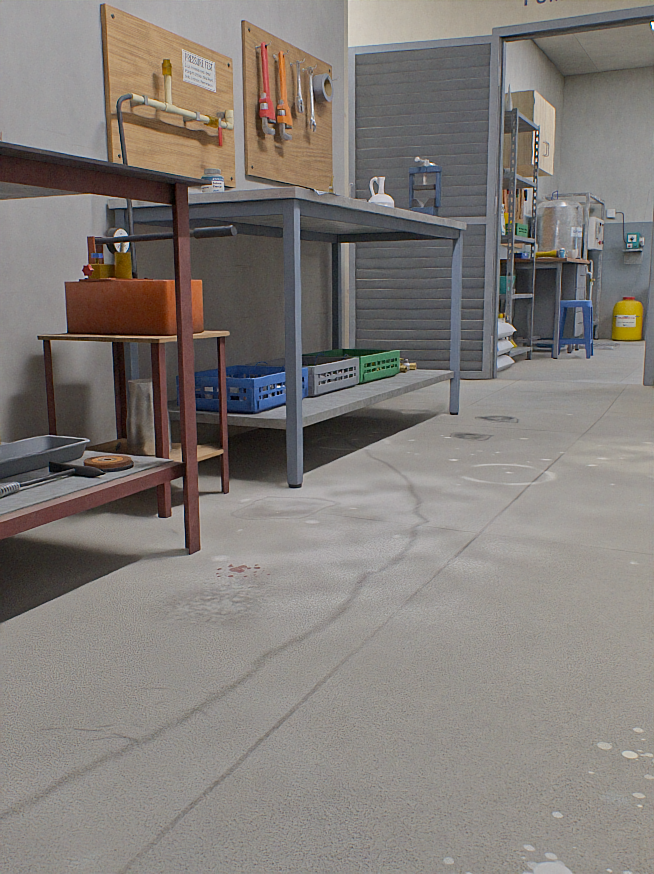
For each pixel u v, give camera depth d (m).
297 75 3.469
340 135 3.993
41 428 2.401
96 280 2.197
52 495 1.557
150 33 2.668
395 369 3.556
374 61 5.050
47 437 1.953
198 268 3.034
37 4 2.274
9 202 2.237
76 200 2.459
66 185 1.460
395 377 3.538
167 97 2.689
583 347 7.594
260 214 2.362
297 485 2.453
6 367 2.269
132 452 2.277
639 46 7.625
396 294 5.256
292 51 3.491
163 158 2.773
